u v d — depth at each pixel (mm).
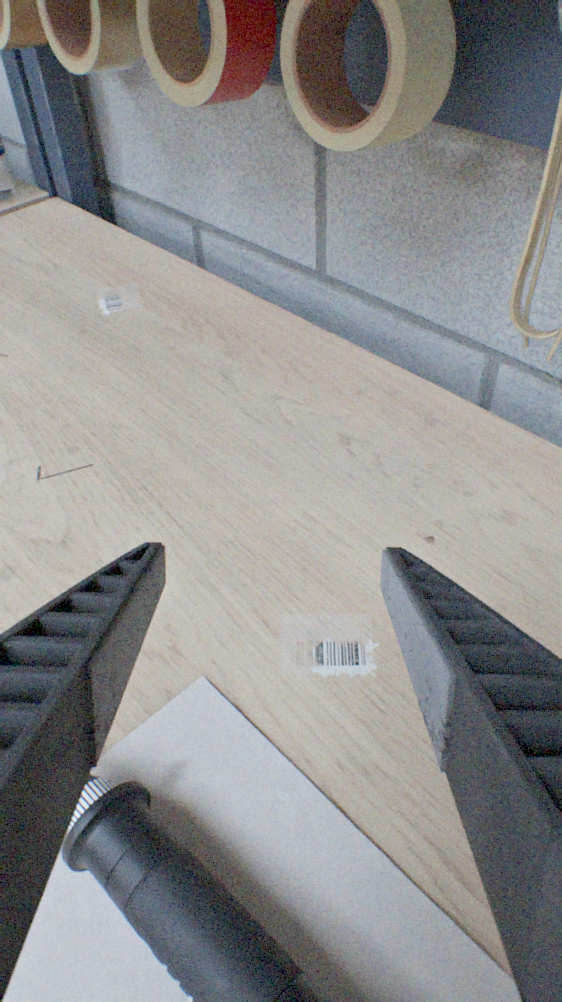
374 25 485
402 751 383
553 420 639
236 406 611
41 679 109
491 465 544
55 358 677
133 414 608
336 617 448
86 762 115
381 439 571
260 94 692
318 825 354
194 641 439
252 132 728
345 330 785
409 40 385
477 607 144
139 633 153
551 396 627
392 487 531
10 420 609
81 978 310
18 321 730
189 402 617
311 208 723
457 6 436
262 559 485
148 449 574
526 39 416
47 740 94
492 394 681
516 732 99
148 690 416
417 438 571
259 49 500
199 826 356
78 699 109
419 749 383
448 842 348
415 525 502
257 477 545
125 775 376
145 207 953
